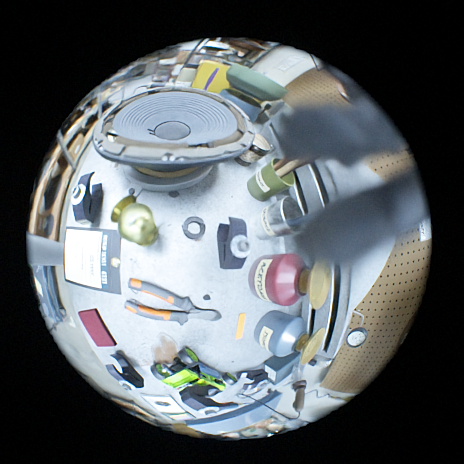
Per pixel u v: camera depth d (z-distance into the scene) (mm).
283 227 233
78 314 85
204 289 242
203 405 61
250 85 185
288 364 226
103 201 166
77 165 509
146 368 136
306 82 145
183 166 125
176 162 114
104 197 167
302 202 303
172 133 171
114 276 163
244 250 188
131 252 189
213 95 163
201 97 162
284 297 206
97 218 158
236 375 208
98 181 158
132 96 73
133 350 140
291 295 204
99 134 60
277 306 321
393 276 106
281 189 272
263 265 257
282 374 212
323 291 189
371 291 168
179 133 179
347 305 169
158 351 167
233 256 199
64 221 470
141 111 115
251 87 194
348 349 164
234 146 150
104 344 99
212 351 219
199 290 237
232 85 217
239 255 198
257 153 269
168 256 221
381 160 100
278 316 264
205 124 191
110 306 146
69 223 113
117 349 120
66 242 104
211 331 230
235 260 204
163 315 178
